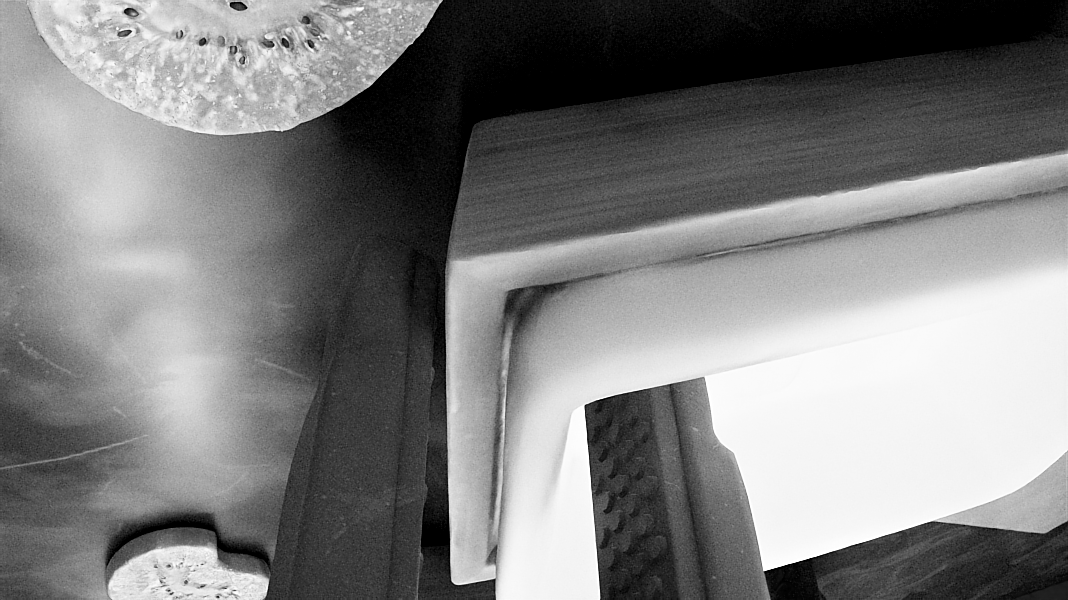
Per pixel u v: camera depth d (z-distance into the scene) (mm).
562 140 119
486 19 117
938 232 110
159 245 136
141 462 182
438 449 206
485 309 105
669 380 99
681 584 97
